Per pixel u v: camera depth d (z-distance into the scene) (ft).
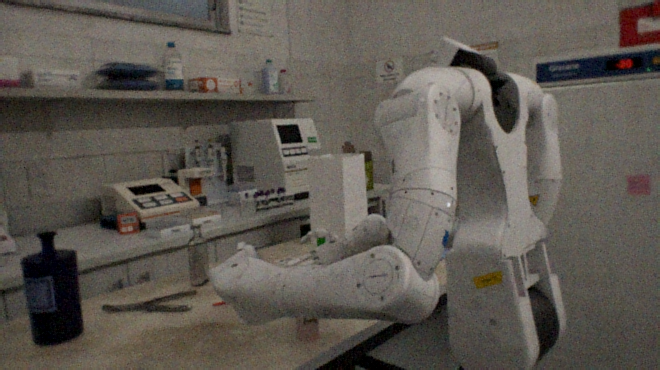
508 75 3.052
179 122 8.012
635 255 6.104
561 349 6.854
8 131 6.138
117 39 7.160
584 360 6.670
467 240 2.852
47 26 6.433
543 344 2.807
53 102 6.526
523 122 3.041
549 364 6.993
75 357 3.285
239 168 8.274
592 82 6.184
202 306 4.132
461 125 2.758
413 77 2.410
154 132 7.675
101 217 6.311
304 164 7.906
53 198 6.579
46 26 6.424
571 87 6.337
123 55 7.235
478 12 9.191
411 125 2.238
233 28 8.778
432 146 2.158
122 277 5.113
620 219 6.161
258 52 9.257
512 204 2.839
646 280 6.060
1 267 4.569
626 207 6.100
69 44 6.648
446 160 2.159
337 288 2.143
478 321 2.831
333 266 2.230
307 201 7.696
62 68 6.593
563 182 6.549
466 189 2.938
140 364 3.137
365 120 11.234
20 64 6.207
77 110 6.767
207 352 3.260
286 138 7.735
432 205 2.051
